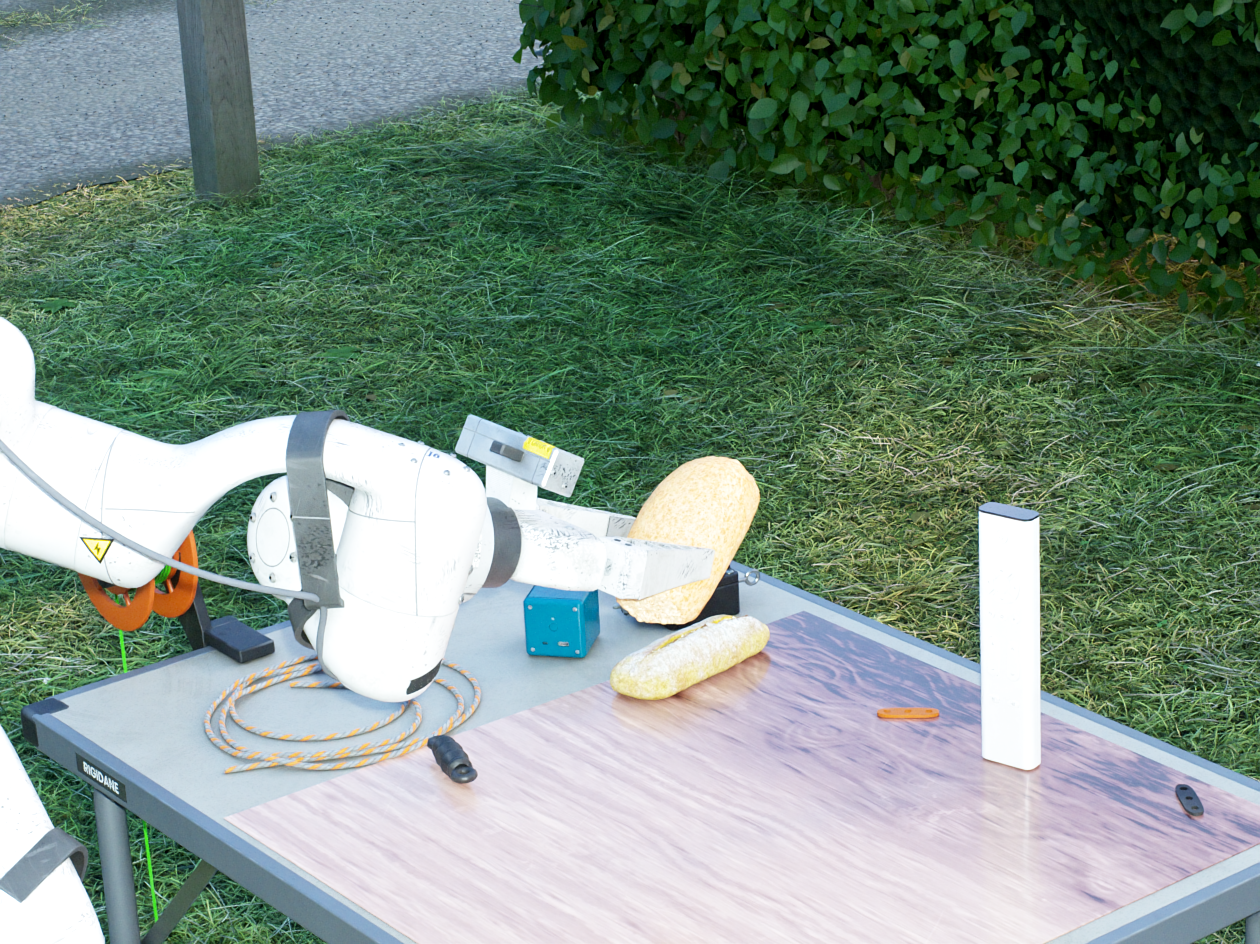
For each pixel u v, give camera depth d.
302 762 2.098
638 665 2.158
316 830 2.000
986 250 5.563
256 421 1.737
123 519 1.716
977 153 5.455
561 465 1.852
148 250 5.944
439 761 2.068
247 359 5.301
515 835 1.979
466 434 1.907
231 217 6.157
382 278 5.708
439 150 6.584
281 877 1.942
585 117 6.415
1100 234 5.428
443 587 1.725
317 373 5.207
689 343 5.240
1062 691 3.833
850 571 4.273
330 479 1.779
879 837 1.952
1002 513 1.981
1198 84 4.987
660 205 6.029
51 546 1.731
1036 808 1.980
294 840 1.988
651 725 2.125
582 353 5.167
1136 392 4.906
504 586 2.376
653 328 5.355
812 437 4.771
